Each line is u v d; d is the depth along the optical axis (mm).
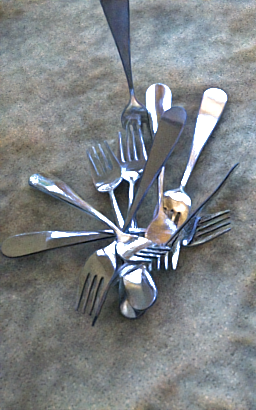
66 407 442
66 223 542
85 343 471
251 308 469
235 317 467
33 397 449
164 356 457
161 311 479
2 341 480
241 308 471
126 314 475
